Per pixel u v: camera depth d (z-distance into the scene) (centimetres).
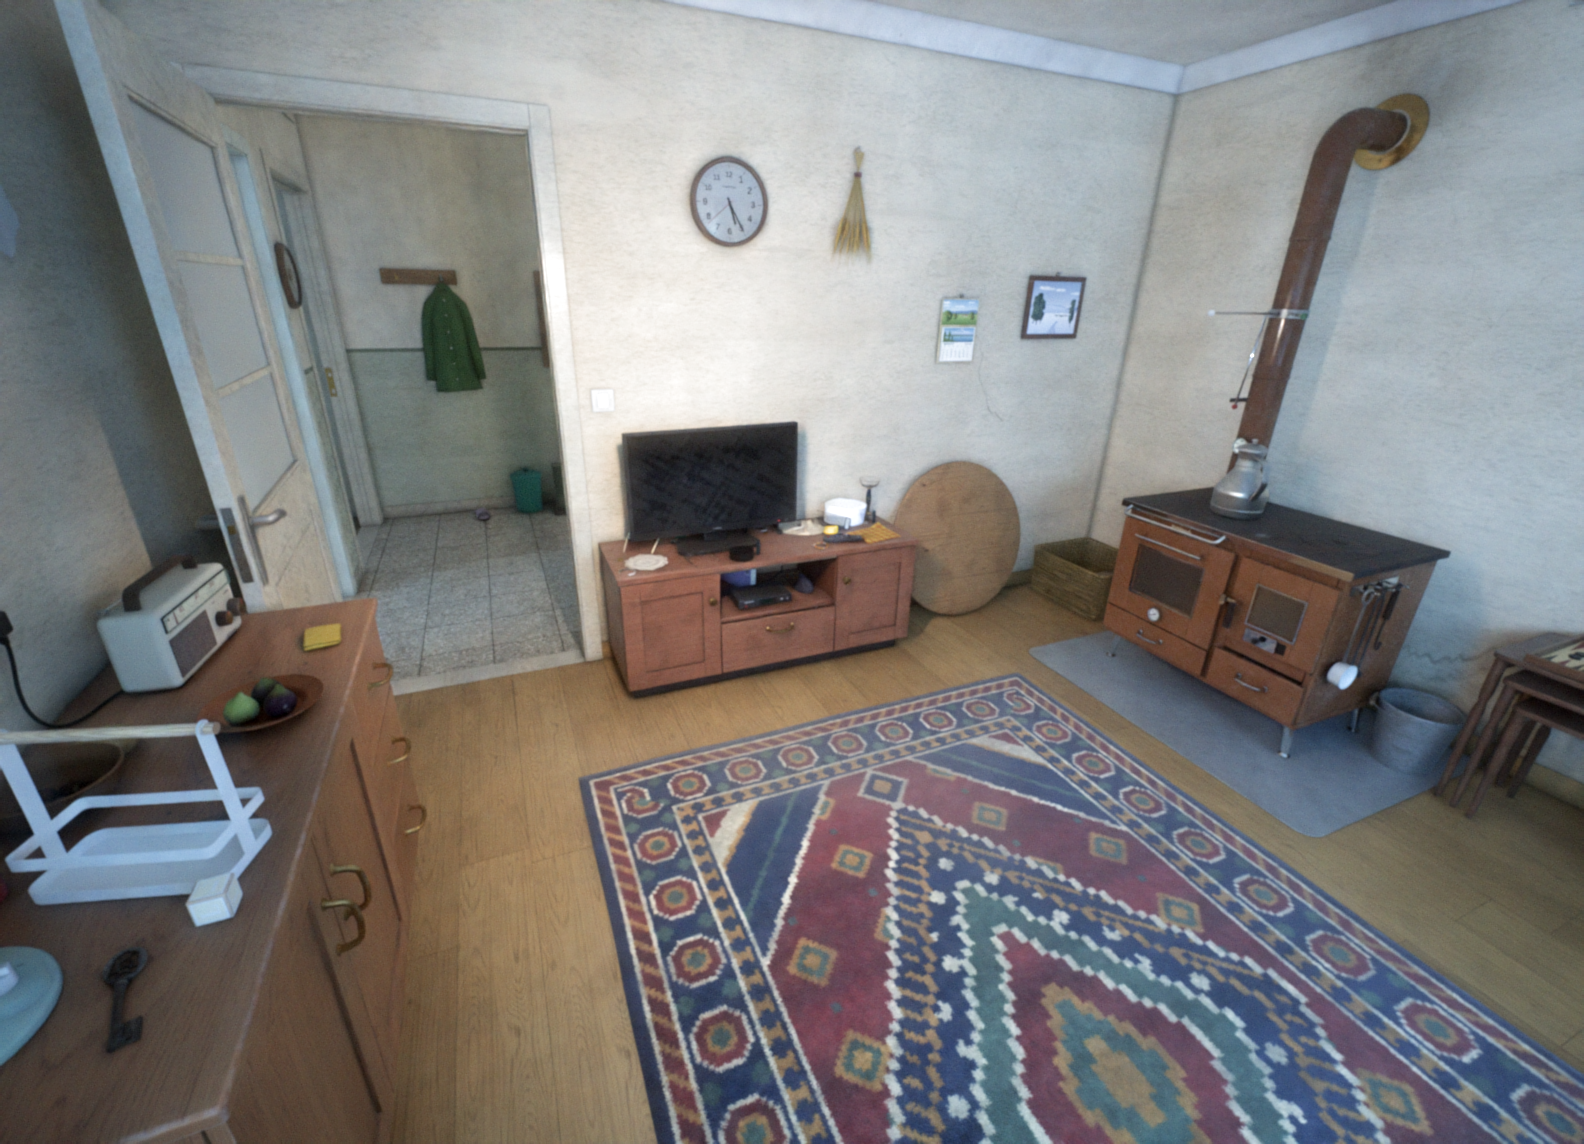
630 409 274.5
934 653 319.5
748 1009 158.9
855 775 236.7
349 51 204.1
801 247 278.3
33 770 103.7
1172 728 266.4
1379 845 211.7
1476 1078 147.9
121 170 132.1
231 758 113.8
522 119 226.0
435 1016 156.5
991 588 364.1
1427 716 248.7
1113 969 170.1
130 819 100.5
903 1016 158.1
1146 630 291.2
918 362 319.1
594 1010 158.6
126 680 128.2
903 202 288.5
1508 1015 161.8
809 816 217.9
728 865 198.6
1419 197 246.3
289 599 190.0
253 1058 75.9
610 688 286.2
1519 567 235.2
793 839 208.6
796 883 193.2
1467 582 248.6
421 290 447.5
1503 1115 141.3
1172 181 330.3
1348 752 254.4
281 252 310.9
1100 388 369.4
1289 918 185.3
